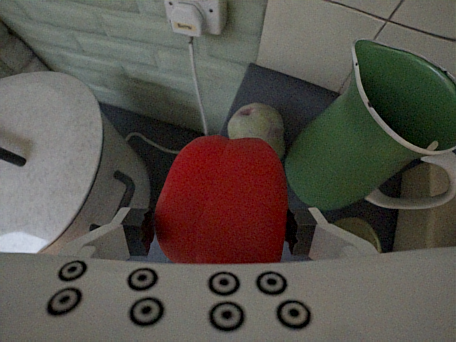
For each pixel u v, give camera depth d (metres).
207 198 0.103
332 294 0.051
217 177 0.107
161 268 0.060
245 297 0.052
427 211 0.241
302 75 0.368
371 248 0.078
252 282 0.056
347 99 0.181
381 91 0.213
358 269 0.058
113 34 0.424
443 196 0.168
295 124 0.353
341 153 0.204
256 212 0.096
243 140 0.121
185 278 0.057
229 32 0.349
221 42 0.372
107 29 0.416
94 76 0.616
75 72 0.625
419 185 0.269
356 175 0.208
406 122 0.212
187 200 0.103
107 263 0.060
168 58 0.455
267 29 0.306
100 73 0.595
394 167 0.182
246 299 0.051
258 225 0.094
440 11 0.204
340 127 0.195
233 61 0.409
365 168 0.194
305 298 0.051
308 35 0.291
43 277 0.052
